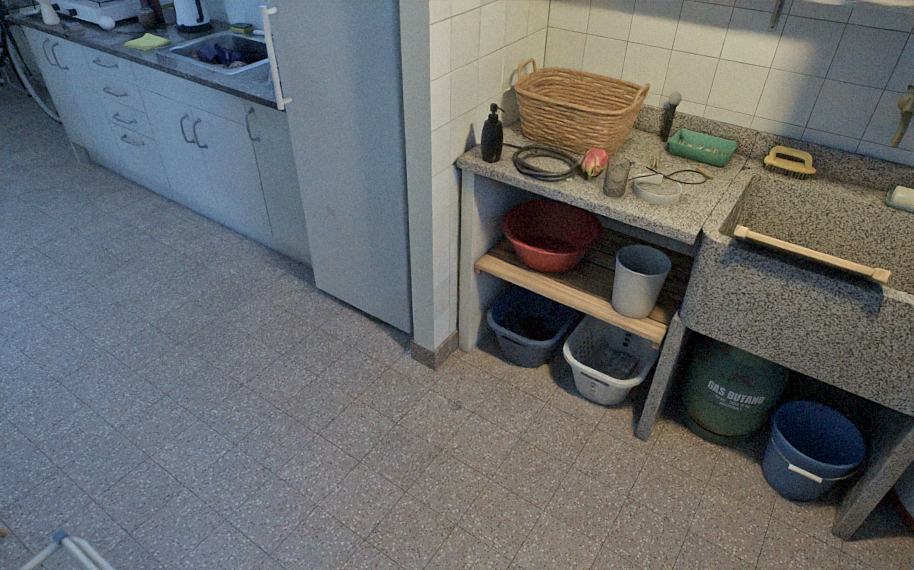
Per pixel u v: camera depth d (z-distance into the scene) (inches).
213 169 110.91
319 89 79.29
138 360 93.70
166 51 105.91
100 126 129.11
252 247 118.57
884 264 68.20
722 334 65.55
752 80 71.59
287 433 82.90
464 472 78.25
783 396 89.20
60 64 125.06
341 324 100.84
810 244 71.81
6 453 79.84
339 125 80.63
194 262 114.38
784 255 58.08
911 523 70.89
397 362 93.94
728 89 73.63
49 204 130.79
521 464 79.31
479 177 76.80
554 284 80.95
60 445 80.93
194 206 128.37
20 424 83.65
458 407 86.79
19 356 94.11
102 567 33.15
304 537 70.97
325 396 88.26
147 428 83.33
